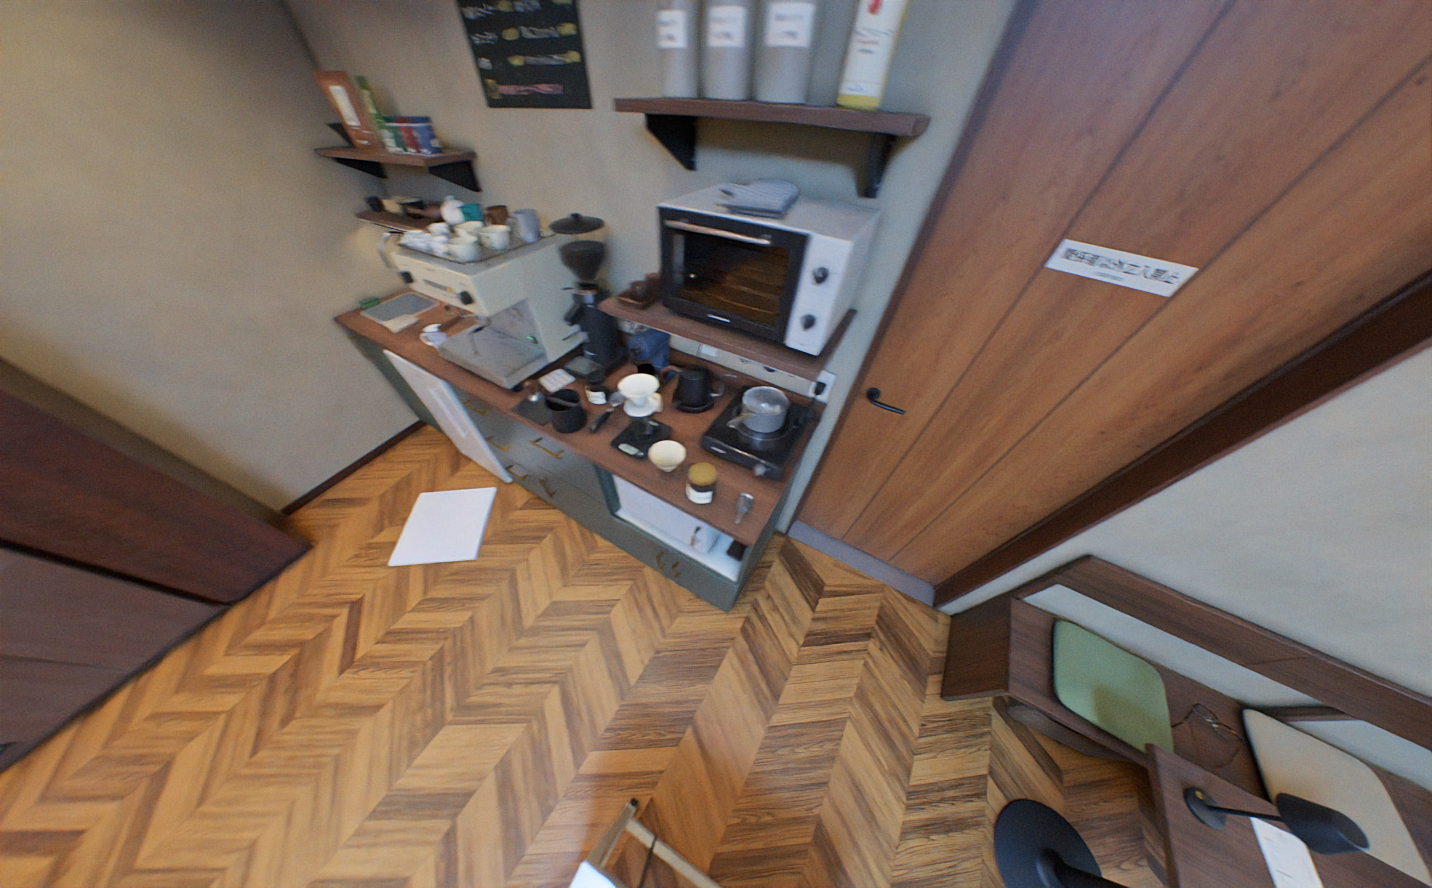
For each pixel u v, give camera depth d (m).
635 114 0.904
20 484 0.966
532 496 2.114
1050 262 0.756
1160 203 0.612
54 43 0.915
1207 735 1.013
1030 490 1.156
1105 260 0.703
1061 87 0.586
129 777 1.176
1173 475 0.799
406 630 1.584
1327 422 0.599
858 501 1.665
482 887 1.059
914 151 0.680
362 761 1.257
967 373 1.025
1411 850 0.802
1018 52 0.585
